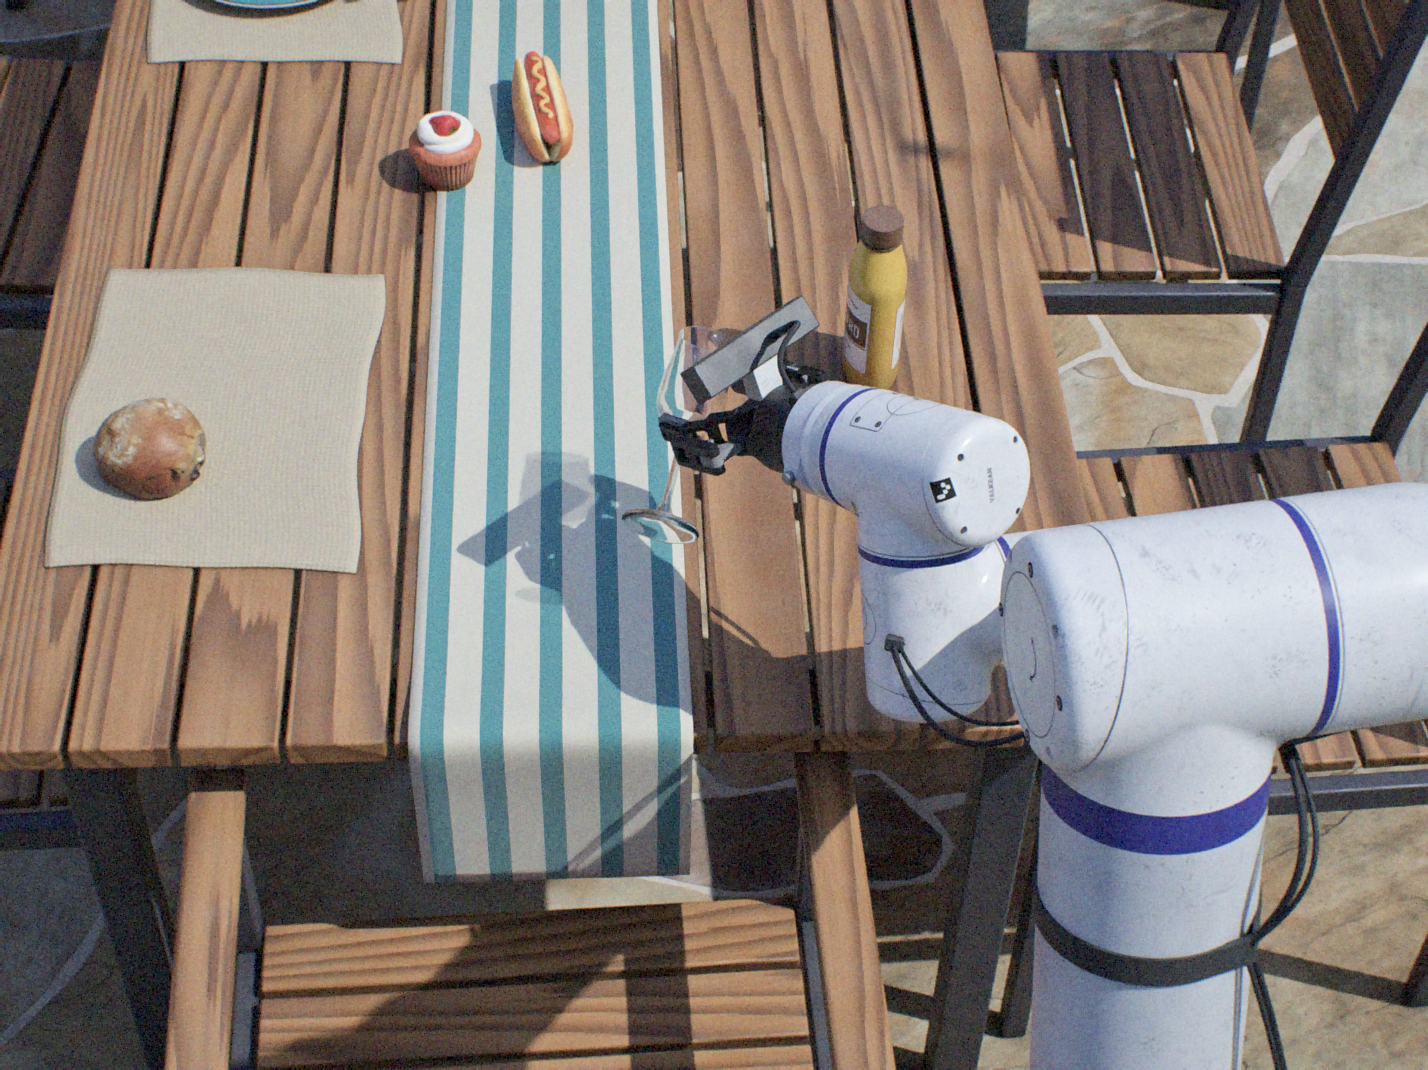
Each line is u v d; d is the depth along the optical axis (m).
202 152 2.538
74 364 2.315
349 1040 2.163
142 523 2.172
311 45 2.664
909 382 2.324
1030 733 1.337
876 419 1.837
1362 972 2.753
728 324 2.374
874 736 2.039
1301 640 1.273
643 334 2.359
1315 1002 2.725
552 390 2.304
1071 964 1.398
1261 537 1.291
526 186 2.510
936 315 2.390
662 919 2.257
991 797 2.213
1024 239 2.472
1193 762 1.296
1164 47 3.952
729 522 2.193
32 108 3.065
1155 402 3.381
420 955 2.225
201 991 1.940
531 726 2.015
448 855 2.120
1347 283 3.562
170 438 2.172
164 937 2.339
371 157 2.538
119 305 2.368
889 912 2.794
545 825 2.097
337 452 2.238
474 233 2.456
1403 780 2.406
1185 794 1.307
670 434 2.028
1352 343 3.473
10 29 3.914
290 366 2.317
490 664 2.071
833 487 1.871
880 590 1.854
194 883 2.010
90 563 2.139
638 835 2.112
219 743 2.010
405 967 2.216
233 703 2.039
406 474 3.254
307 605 2.115
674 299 2.397
